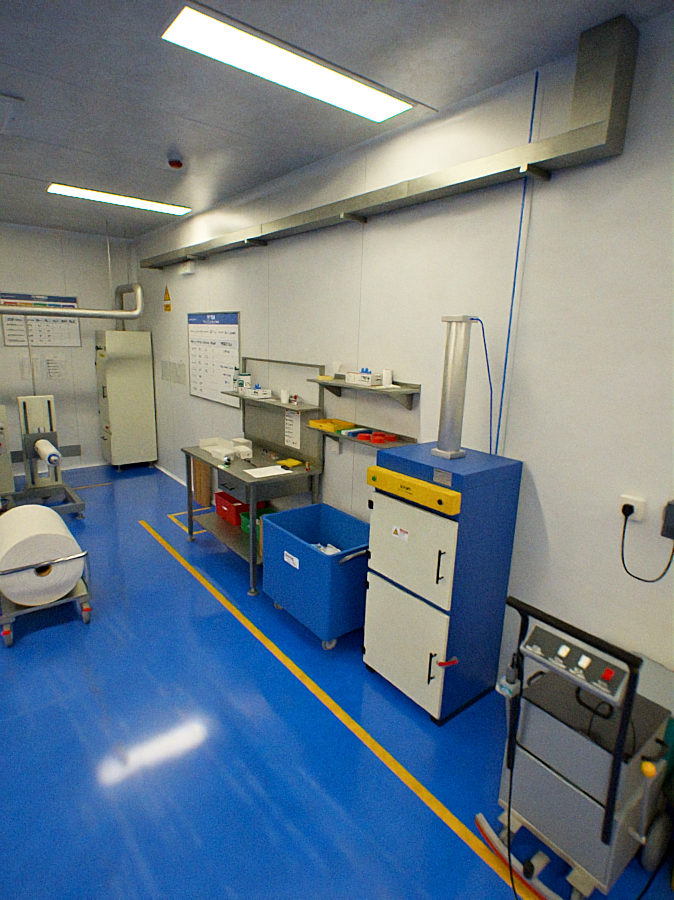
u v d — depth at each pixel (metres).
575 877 1.638
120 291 6.044
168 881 1.687
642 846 1.731
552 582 2.365
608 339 2.043
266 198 3.926
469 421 2.636
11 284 5.776
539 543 2.395
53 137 3.025
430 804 1.993
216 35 1.912
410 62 2.075
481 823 1.850
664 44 1.781
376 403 3.192
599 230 2.022
